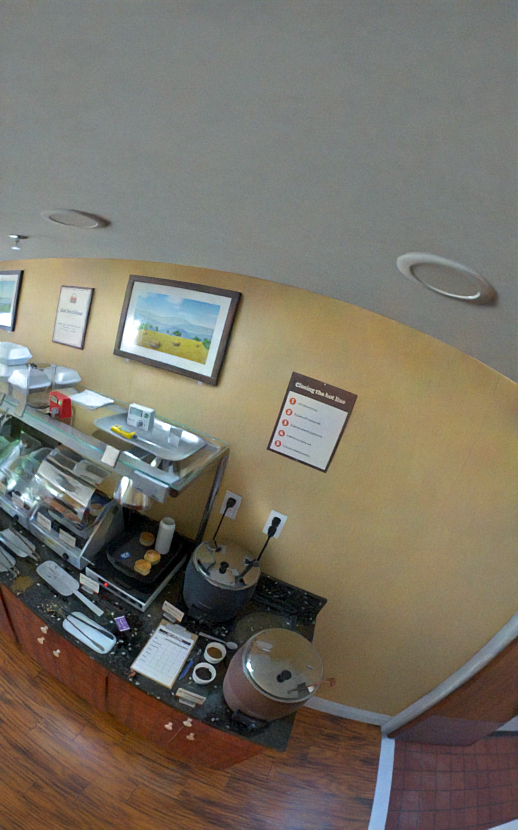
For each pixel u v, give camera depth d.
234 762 0.828
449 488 0.874
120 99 0.145
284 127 0.165
